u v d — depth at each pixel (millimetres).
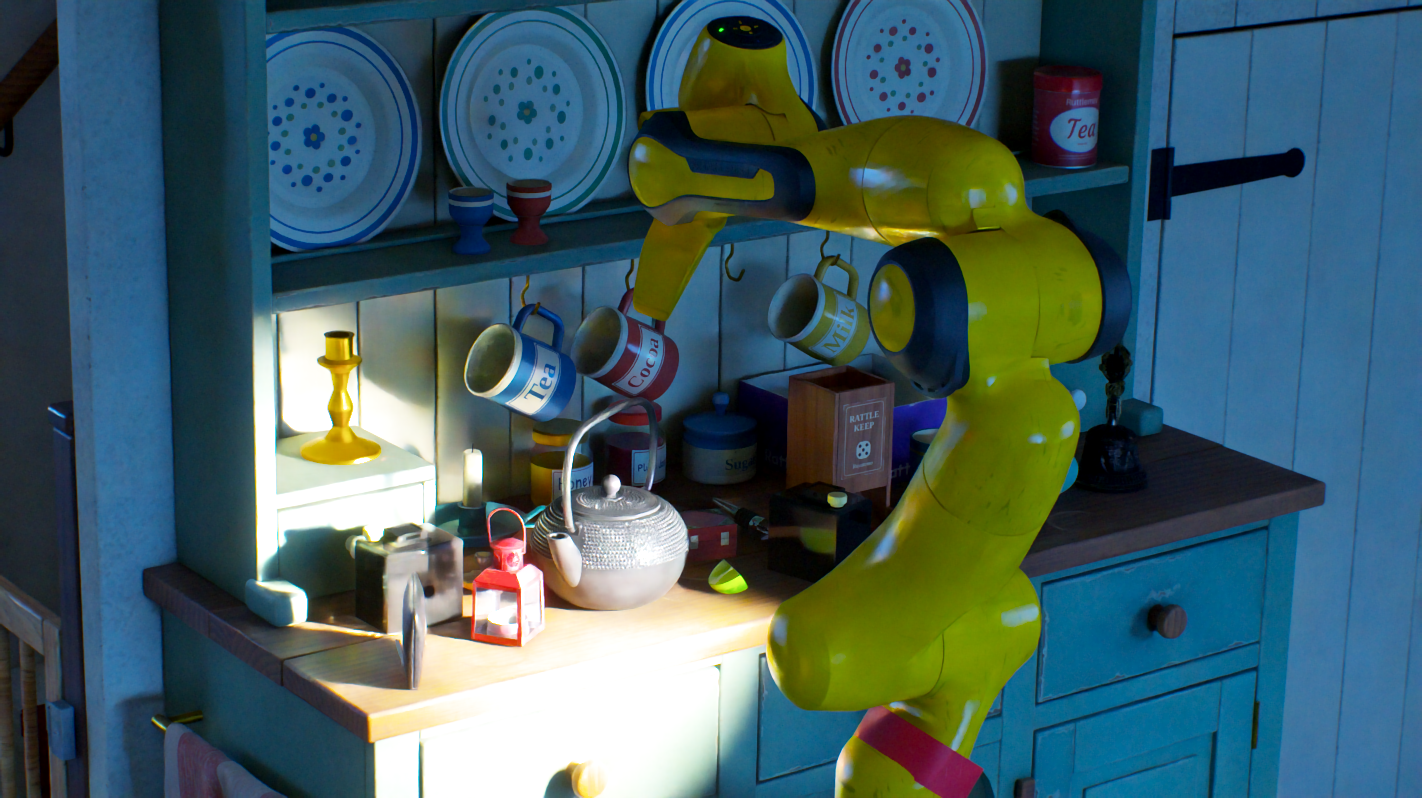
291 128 3147
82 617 3226
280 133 3140
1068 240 2384
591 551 3052
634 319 3283
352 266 3115
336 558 3120
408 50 3224
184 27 3012
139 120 3073
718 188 2573
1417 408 4388
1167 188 3964
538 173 3329
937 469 2385
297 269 3098
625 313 3276
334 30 3149
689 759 3105
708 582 3156
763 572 3225
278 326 3214
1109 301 2372
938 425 3542
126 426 3149
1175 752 3564
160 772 3276
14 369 4101
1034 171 3618
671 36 3399
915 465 3410
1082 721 3444
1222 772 3610
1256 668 3608
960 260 2324
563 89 3338
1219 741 3593
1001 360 2340
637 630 3054
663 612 3104
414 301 3305
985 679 2542
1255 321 4138
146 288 3124
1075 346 2377
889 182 2422
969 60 3658
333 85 3171
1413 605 4496
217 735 3156
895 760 2545
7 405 4108
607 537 3054
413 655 2878
